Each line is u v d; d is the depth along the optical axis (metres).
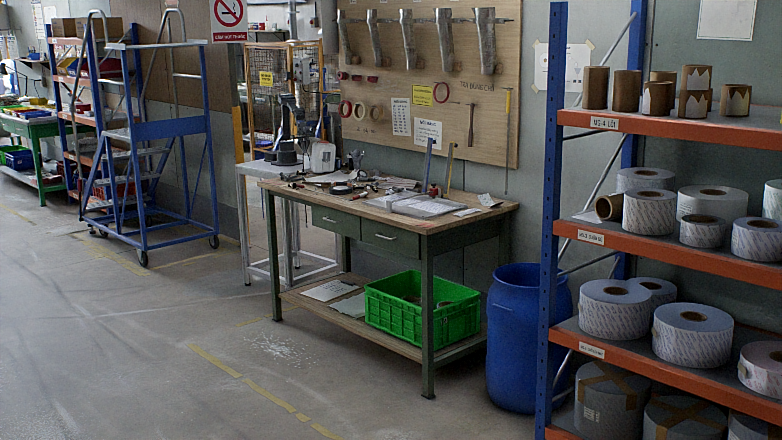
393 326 3.862
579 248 3.521
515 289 3.320
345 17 4.285
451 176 4.050
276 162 4.879
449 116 3.950
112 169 5.629
